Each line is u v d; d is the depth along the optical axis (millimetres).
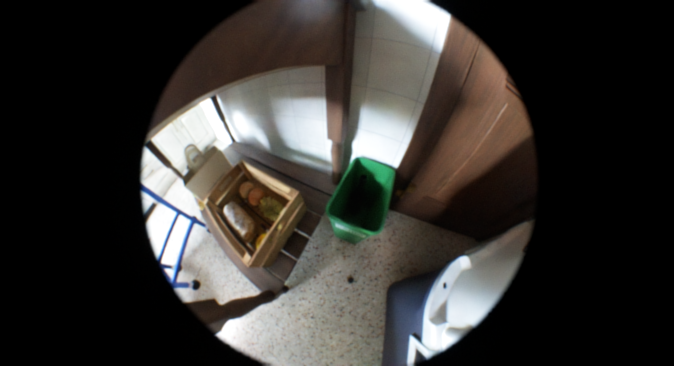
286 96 395
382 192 512
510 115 94
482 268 71
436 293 91
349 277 460
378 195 567
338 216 535
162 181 498
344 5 79
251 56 56
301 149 619
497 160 190
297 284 424
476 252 106
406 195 539
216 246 450
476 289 53
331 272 479
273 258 341
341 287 431
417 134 305
